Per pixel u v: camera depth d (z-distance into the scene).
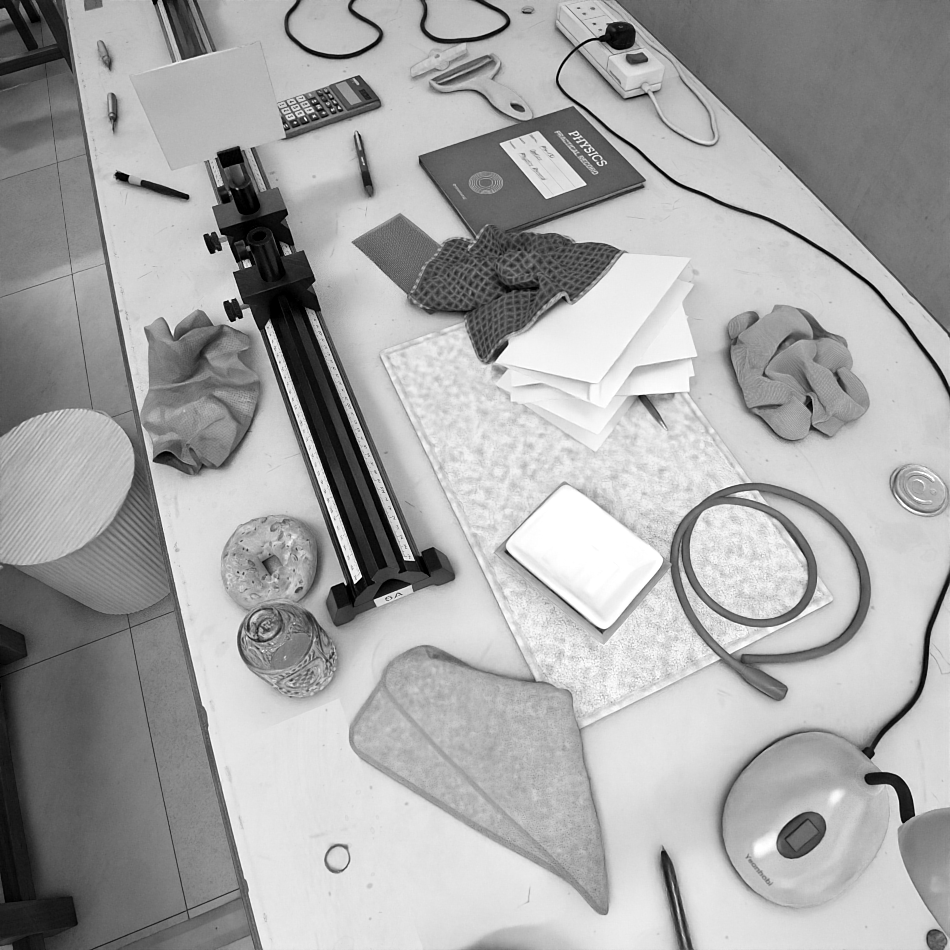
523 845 0.527
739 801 0.521
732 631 0.605
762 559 0.637
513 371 0.679
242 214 0.732
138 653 1.487
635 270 0.689
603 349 0.632
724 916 0.502
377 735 0.569
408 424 0.720
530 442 0.702
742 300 0.797
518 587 0.628
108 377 1.855
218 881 1.272
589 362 0.629
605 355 0.626
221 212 0.735
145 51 1.080
